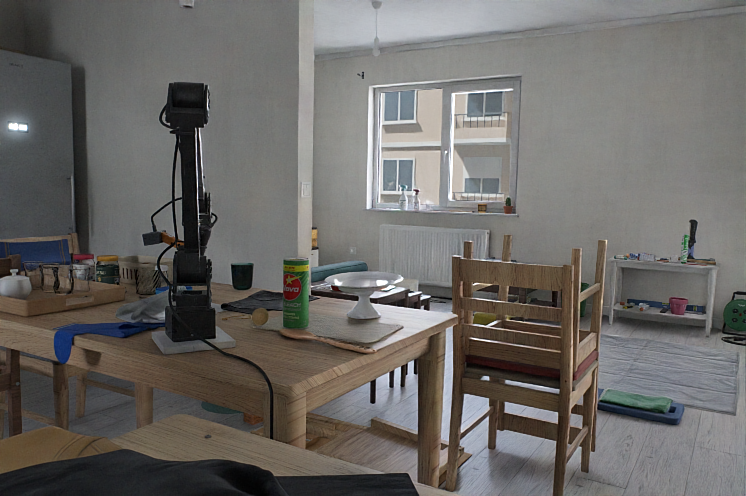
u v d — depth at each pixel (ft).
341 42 20.885
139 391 8.164
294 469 2.576
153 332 4.800
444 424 9.654
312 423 9.280
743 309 16.040
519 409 10.376
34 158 12.116
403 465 7.802
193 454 2.701
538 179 19.205
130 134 12.399
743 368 13.067
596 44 18.026
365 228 22.653
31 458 2.222
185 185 4.410
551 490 7.593
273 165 10.531
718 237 16.770
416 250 21.142
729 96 16.392
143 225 12.400
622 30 17.634
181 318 4.522
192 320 4.562
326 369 4.102
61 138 12.562
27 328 5.203
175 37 11.529
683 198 17.142
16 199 11.871
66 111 12.615
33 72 11.984
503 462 8.348
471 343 7.583
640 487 7.713
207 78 11.182
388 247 21.728
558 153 18.827
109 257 7.004
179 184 11.769
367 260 22.712
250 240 10.932
